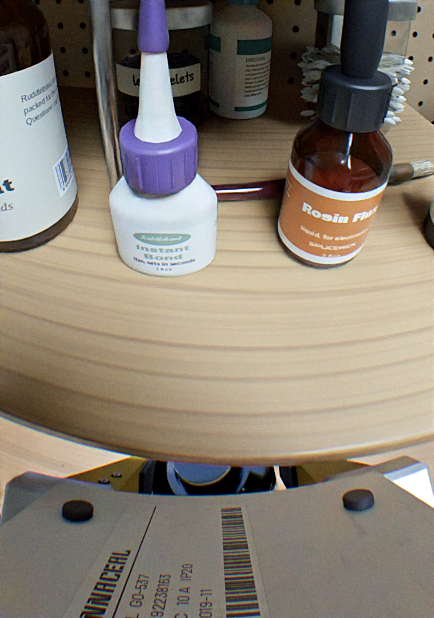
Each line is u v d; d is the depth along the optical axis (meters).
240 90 0.216
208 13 0.194
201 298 0.089
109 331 0.074
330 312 0.080
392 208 0.125
